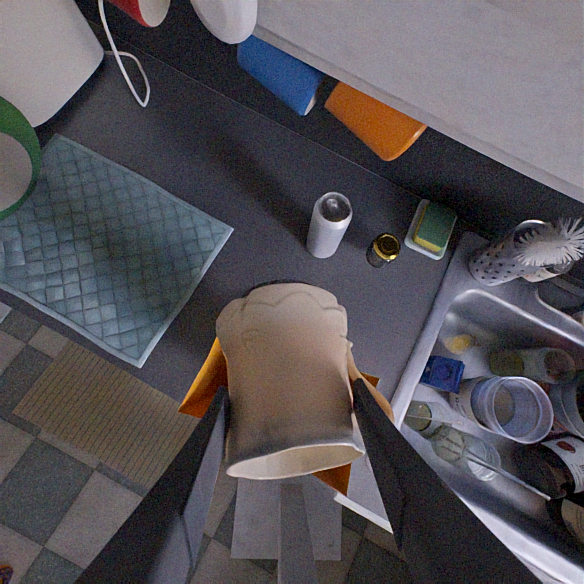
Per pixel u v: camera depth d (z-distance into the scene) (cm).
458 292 62.2
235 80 62.9
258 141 66.6
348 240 62.9
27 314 54.5
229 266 59.6
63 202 59.4
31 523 123.3
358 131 31.1
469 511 7.6
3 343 137.3
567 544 63.3
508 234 53.3
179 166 63.7
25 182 45.7
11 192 44.4
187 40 60.1
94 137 63.6
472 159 52.1
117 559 6.8
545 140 14.9
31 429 130.5
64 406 132.8
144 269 57.7
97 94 65.9
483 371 72.9
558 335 62.7
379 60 15.4
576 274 64.1
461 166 54.4
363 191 65.9
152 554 6.9
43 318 54.6
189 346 55.6
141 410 135.0
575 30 11.5
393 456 9.5
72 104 64.9
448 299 61.6
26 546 121.7
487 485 66.8
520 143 15.6
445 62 14.0
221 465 133.1
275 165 65.6
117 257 57.9
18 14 51.2
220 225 60.8
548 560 52.3
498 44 12.6
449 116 16.1
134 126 64.9
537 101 13.7
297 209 63.6
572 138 14.3
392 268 62.3
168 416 135.4
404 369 57.8
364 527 132.2
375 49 15.0
